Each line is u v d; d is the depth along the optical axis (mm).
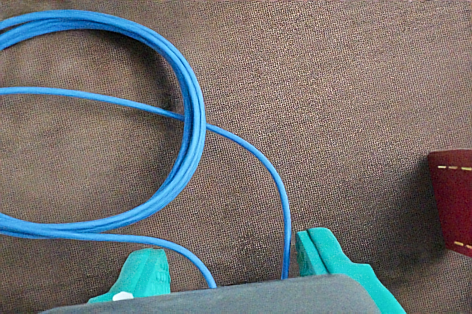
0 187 171
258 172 175
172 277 173
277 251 174
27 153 172
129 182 173
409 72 177
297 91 176
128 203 173
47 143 172
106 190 173
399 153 177
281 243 174
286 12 176
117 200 173
